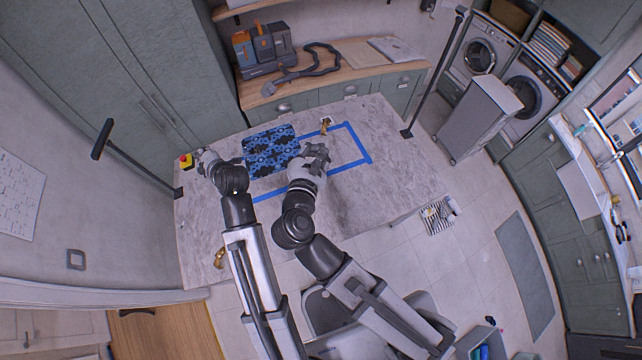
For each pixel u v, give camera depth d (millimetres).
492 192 1682
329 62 1154
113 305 507
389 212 818
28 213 225
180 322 1247
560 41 590
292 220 301
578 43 561
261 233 384
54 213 353
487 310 1200
